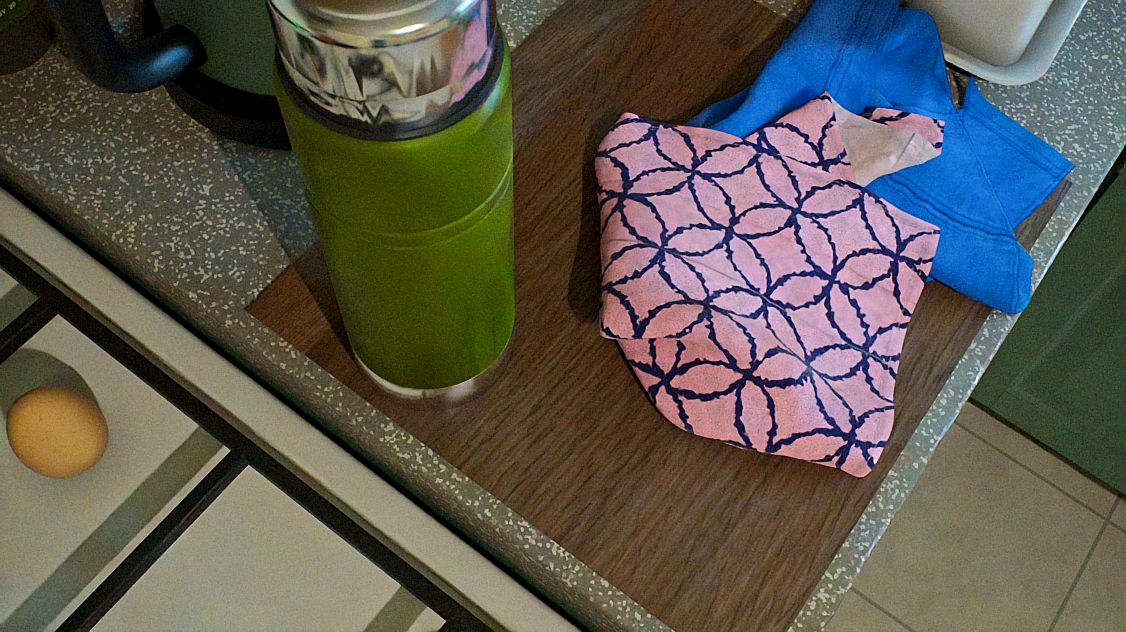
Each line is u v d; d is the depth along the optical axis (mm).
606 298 546
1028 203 626
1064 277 1213
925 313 591
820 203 595
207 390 581
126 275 641
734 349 529
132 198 595
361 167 370
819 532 530
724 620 507
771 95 626
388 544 557
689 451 545
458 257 430
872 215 597
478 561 546
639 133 613
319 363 555
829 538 529
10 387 583
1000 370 1399
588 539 521
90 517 554
